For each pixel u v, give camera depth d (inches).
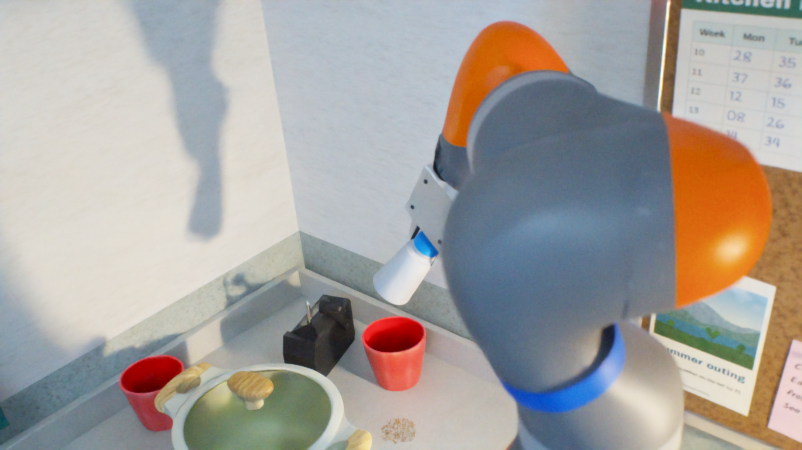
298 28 56.27
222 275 63.05
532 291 21.99
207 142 58.20
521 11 43.63
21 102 47.94
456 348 58.02
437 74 49.62
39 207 50.74
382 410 56.09
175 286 60.15
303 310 67.01
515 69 34.56
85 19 49.12
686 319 44.53
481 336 23.91
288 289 67.54
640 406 25.47
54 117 49.64
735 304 42.07
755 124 37.19
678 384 26.57
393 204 57.84
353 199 60.67
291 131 62.06
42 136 49.47
